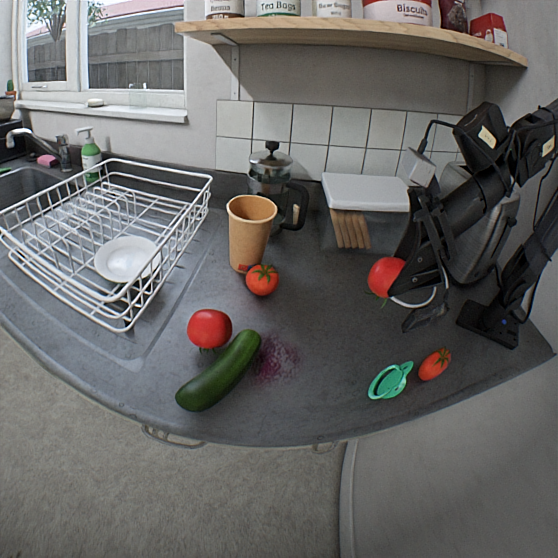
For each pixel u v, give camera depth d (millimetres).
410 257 167
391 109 473
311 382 152
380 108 485
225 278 374
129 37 2565
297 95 565
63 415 289
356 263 361
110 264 370
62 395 418
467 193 143
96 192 688
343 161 535
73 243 424
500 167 108
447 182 328
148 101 845
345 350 187
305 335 236
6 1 1066
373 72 484
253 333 228
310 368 176
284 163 460
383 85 478
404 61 447
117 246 412
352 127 516
